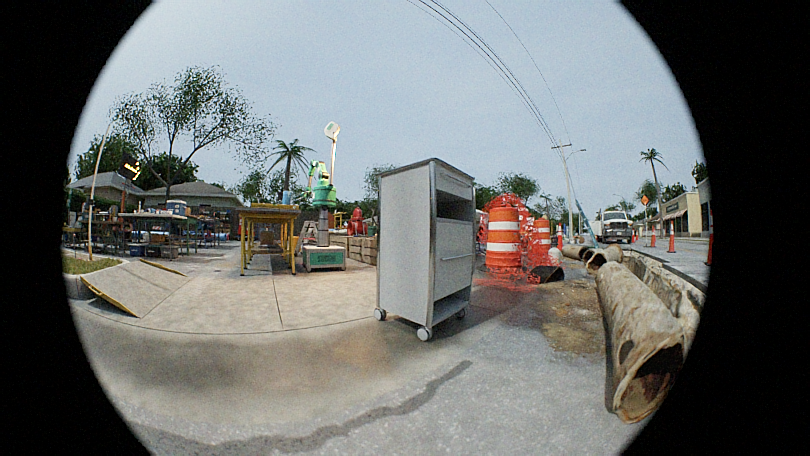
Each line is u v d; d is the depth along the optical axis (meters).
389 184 1.078
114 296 0.320
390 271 1.053
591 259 1.722
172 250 2.078
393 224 1.046
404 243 0.983
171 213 2.028
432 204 0.854
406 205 0.979
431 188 0.859
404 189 0.992
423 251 0.893
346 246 4.109
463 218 1.174
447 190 0.932
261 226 9.674
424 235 0.891
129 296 0.466
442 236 0.894
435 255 0.844
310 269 2.452
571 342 0.568
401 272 0.992
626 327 0.251
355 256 3.746
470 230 1.104
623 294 0.411
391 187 1.065
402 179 1.004
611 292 0.556
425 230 0.888
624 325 0.272
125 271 0.624
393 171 1.044
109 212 1.029
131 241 2.932
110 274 0.405
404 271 0.977
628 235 5.053
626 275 0.538
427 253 0.875
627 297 0.362
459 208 1.196
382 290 1.098
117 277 0.471
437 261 0.867
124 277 0.557
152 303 0.622
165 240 2.460
